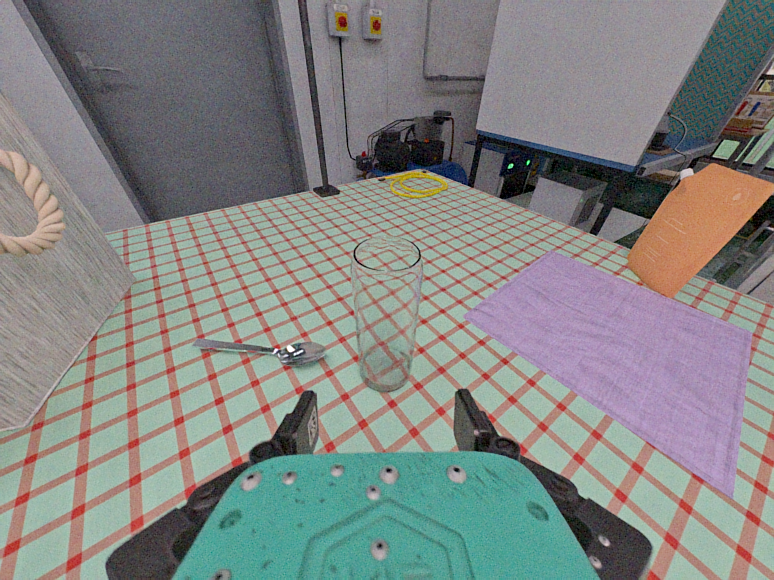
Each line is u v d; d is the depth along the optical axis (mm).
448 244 612
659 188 3361
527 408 324
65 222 369
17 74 1066
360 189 856
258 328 407
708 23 928
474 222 701
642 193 3206
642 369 370
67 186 379
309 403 147
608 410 324
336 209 737
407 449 286
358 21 1585
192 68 1453
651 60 1063
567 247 617
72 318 360
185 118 1541
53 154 1222
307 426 141
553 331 419
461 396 154
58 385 329
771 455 292
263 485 83
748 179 384
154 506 244
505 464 91
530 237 648
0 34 1003
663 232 487
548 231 674
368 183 899
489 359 377
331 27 1500
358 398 328
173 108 1493
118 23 1248
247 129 1726
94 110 1326
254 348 364
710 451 292
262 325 412
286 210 723
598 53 1181
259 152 1829
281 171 1967
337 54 1614
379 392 335
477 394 336
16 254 273
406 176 942
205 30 1407
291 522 71
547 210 1830
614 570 80
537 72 1393
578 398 336
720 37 1564
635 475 274
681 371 369
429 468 88
